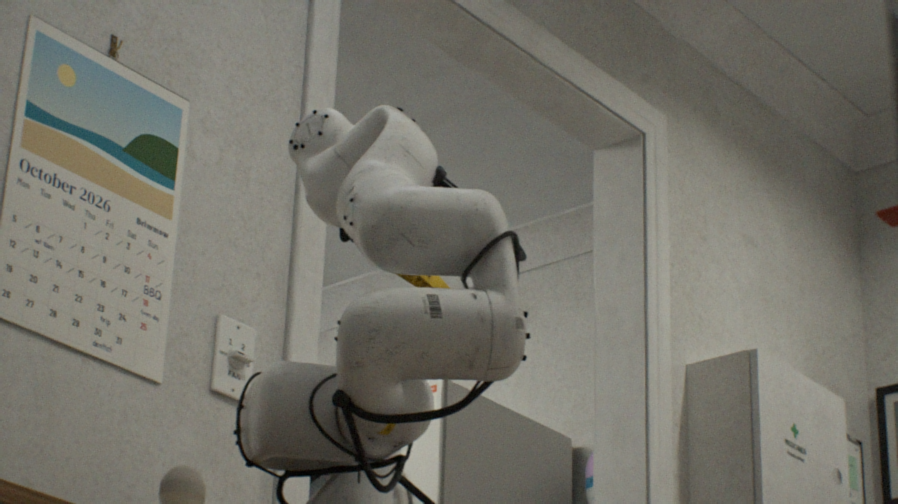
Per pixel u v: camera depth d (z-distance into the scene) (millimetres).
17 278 2531
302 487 2846
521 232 5174
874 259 4524
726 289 4016
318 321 2968
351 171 1967
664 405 3679
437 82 4499
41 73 2655
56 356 2558
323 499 1995
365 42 4349
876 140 4601
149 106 2805
